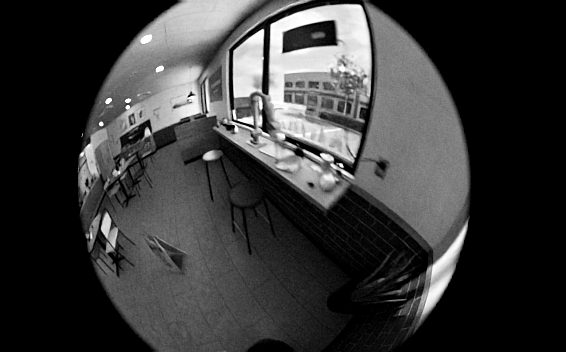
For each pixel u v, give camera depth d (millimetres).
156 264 895
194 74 2884
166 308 523
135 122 2687
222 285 956
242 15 558
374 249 706
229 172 2543
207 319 623
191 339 353
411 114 279
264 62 984
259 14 524
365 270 808
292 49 613
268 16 510
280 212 1769
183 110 4378
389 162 502
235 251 1284
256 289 969
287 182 793
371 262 742
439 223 202
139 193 1851
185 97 4086
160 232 1277
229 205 1835
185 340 305
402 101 294
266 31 714
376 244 686
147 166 2939
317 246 1327
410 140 344
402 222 476
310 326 644
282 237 1459
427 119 193
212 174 2481
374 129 517
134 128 2769
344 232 945
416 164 347
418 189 361
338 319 645
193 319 568
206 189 2100
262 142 1248
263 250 1319
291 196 1420
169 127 4276
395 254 533
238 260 1202
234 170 2605
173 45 645
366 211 722
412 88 193
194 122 2498
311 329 616
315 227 1254
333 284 969
